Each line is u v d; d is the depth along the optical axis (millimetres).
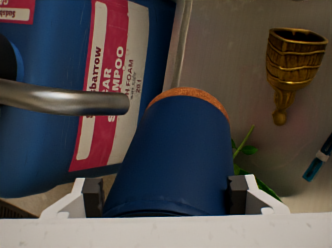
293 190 468
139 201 221
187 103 294
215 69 513
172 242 176
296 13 463
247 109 494
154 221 188
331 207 448
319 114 453
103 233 181
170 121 277
